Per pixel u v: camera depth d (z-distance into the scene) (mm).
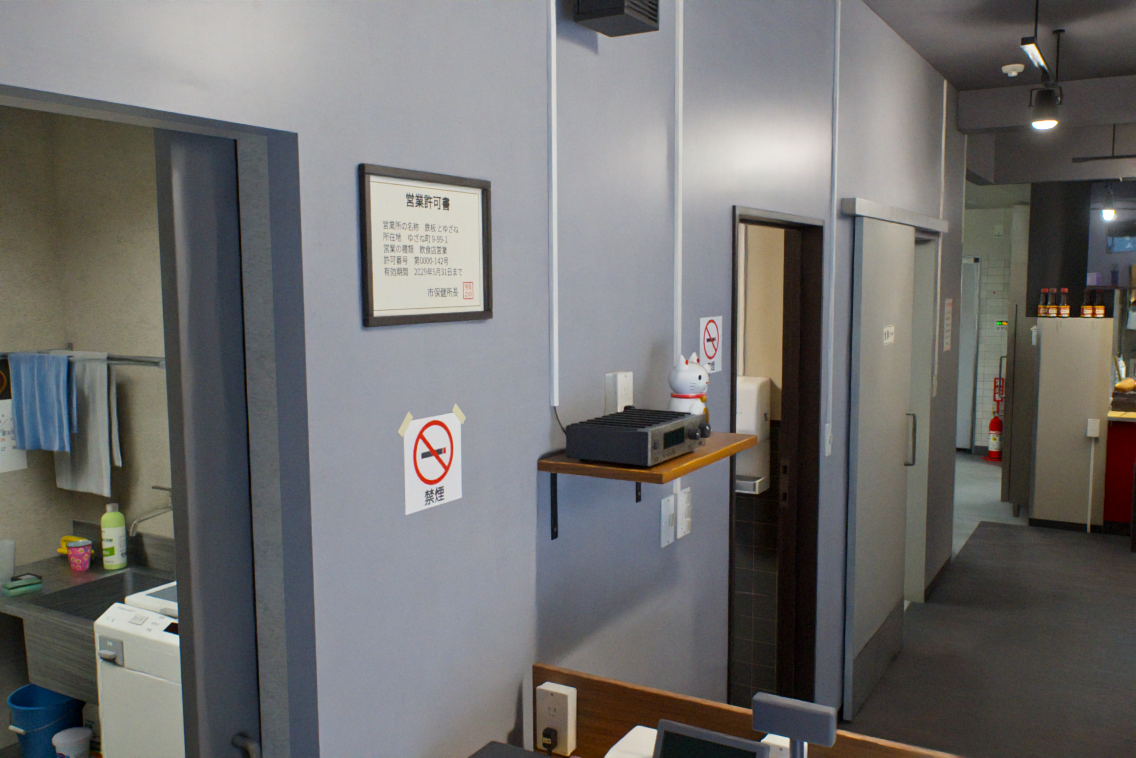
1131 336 9229
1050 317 6985
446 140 1638
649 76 2271
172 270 1355
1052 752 3771
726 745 1434
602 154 2098
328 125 1404
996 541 6767
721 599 2826
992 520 7348
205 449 1408
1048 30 4292
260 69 1294
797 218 3226
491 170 1752
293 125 1348
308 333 1390
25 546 3558
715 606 2788
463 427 1717
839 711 4037
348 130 1439
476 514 1763
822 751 1614
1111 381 7120
